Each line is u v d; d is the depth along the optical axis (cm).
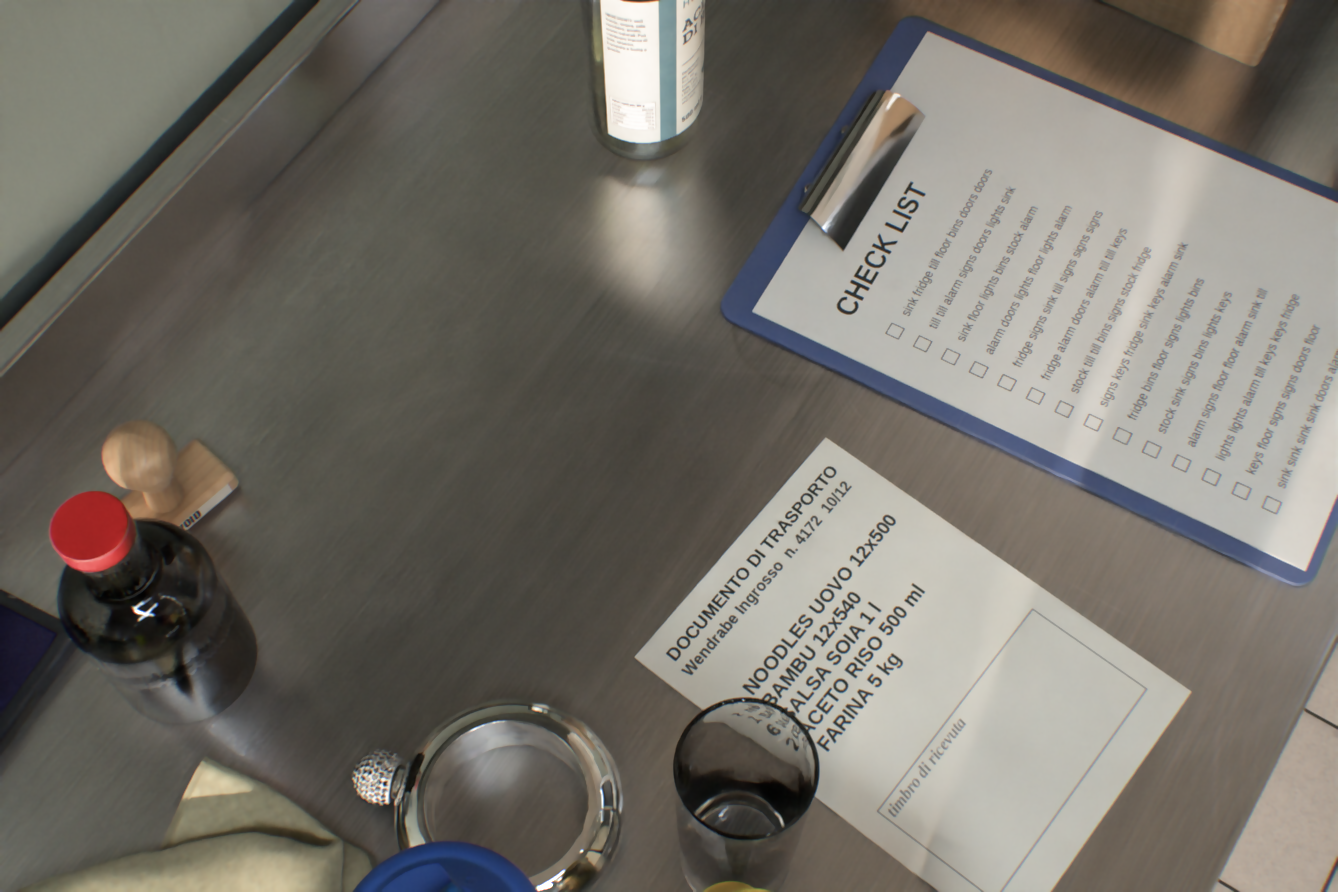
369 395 87.2
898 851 76.7
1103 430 86.2
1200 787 78.4
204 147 86.8
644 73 86.8
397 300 89.8
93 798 77.7
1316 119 95.7
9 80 76.4
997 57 97.1
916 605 82.1
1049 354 88.2
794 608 82.0
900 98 94.2
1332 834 166.0
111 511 67.2
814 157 93.8
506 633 81.5
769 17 98.7
